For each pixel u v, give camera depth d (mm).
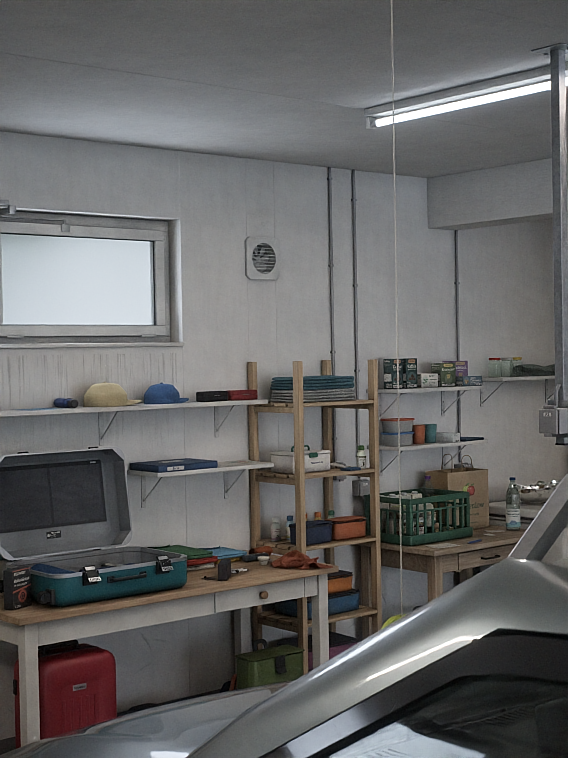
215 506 6058
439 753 2158
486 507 6918
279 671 5529
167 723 2512
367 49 4015
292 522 6200
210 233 6032
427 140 5757
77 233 5630
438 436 6868
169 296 5992
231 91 4611
